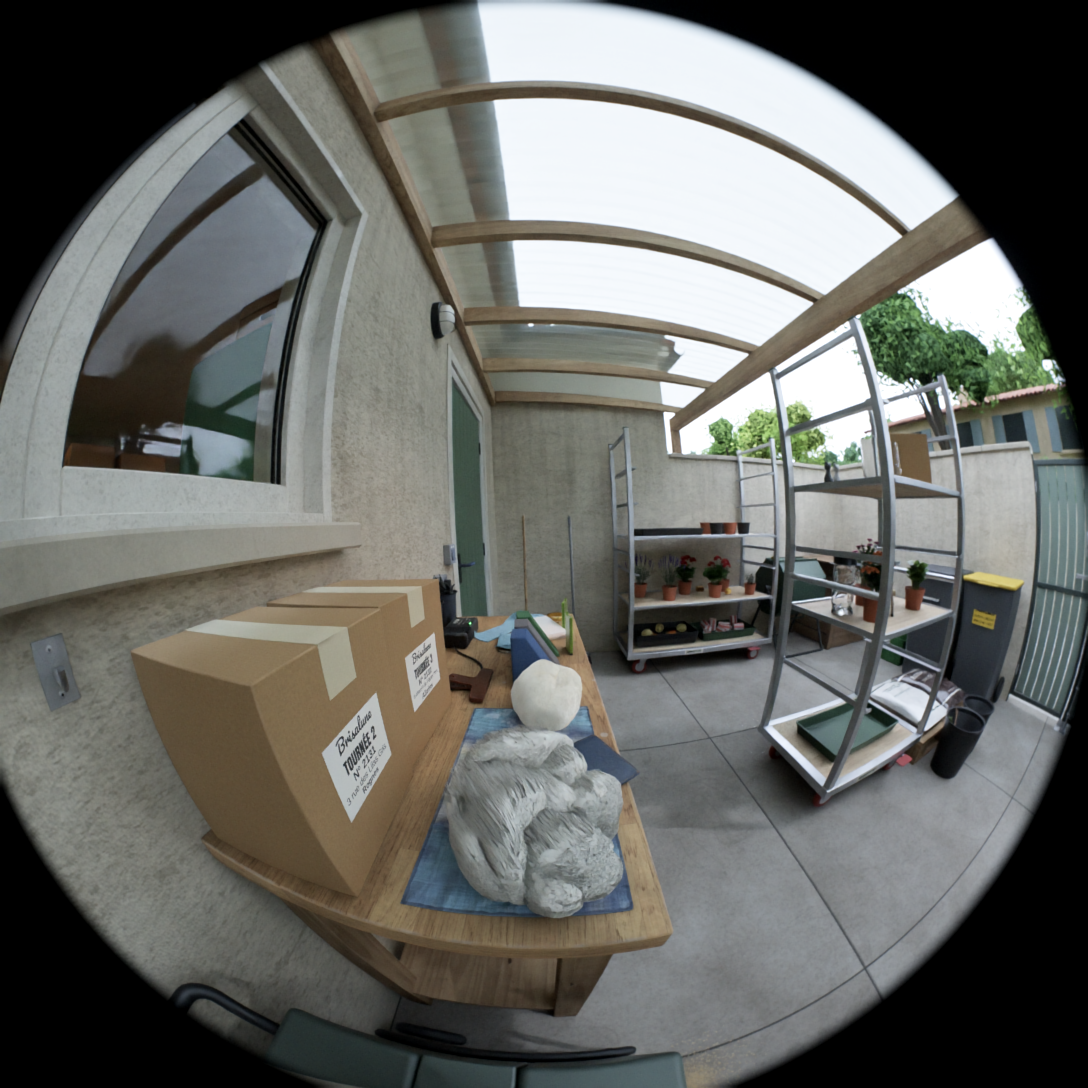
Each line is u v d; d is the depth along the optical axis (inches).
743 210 20.94
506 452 109.95
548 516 111.79
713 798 41.54
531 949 5.44
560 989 8.11
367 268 21.78
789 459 42.20
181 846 5.11
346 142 9.74
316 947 8.48
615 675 96.01
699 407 84.84
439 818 11.50
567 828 8.07
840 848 20.67
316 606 14.14
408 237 28.64
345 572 23.97
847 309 24.44
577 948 5.36
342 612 12.64
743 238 26.16
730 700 71.80
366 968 9.20
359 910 6.14
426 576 43.25
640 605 93.47
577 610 114.99
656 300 48.82
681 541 110.36
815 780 30.44
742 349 54.33
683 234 29.88
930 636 44.29
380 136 11.71
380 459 30.07
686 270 37.82
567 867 6.75
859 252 16.09
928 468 24.53
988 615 23.61
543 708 18.62
